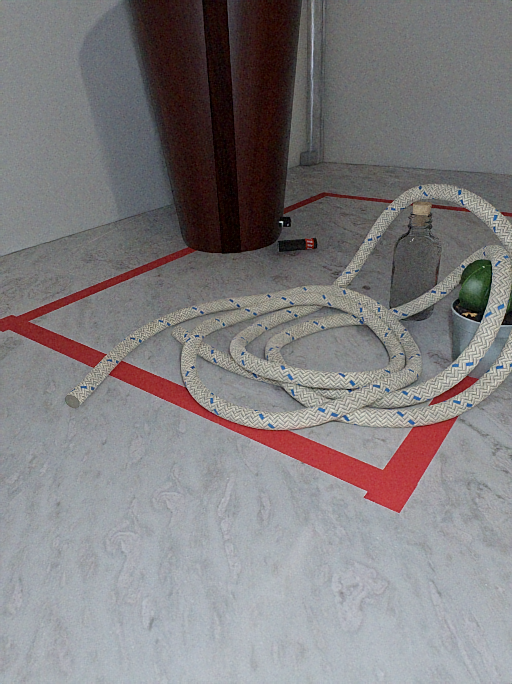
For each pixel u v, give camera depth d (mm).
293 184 1010
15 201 685
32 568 250
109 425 348
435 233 690
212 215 633
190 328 472
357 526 263
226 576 241
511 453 305
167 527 268
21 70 648
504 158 992
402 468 298
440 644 208
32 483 302
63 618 226
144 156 835
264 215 646
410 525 262
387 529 260
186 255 656
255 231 650
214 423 344
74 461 317
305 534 260
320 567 243
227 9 520
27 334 476
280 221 687
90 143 751
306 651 208
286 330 428
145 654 210
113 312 511
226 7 518
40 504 287
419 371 365
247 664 205
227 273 593
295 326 437
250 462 309
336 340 439
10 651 214
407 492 281
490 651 205
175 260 641
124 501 286
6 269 641
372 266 591
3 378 409
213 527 267
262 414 330
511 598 224
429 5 965
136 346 440
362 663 203
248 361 364
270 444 322
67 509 282
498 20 911
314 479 294
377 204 841
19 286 587
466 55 961
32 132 679
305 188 973
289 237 704
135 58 776
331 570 241
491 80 953
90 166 761
